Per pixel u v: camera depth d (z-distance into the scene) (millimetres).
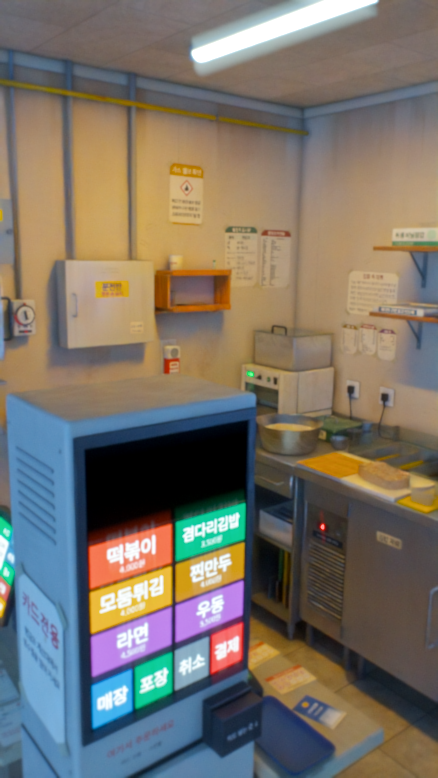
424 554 2315
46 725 938
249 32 2144
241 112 3196
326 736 1161
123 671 889
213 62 2595
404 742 2397
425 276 2970
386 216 3104
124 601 868
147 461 854
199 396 926
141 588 881
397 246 2737
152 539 879
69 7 2029
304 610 2931
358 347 3326
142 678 909
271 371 3271
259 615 3215
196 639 963
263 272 3455
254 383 3378
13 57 2494
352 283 3309
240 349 3451
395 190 3049
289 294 3598
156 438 857
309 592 2886
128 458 835
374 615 2531
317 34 2239
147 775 942
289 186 3465
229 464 942
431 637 2332
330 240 3393
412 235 2775
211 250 3228
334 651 2936
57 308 2785
